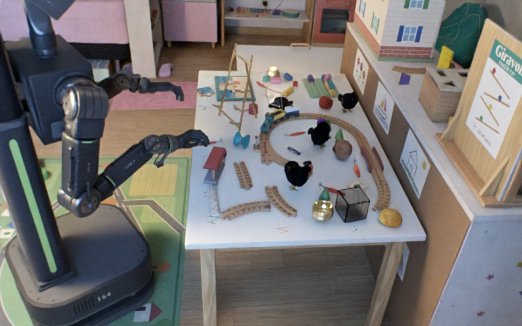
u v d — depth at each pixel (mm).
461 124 1444
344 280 2038
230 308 1872
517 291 1446
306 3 4199
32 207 1404
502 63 1231
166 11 3765
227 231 1409
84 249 1732
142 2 3154
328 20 4380
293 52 2908
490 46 1285
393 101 1781
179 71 3611
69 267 1634
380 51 2016
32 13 1234
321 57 2879
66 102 1215
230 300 1904
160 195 2394
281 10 4230
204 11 3804
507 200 1251
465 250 1298
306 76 2357
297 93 2195
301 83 2287
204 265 1471
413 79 1898
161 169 2573
